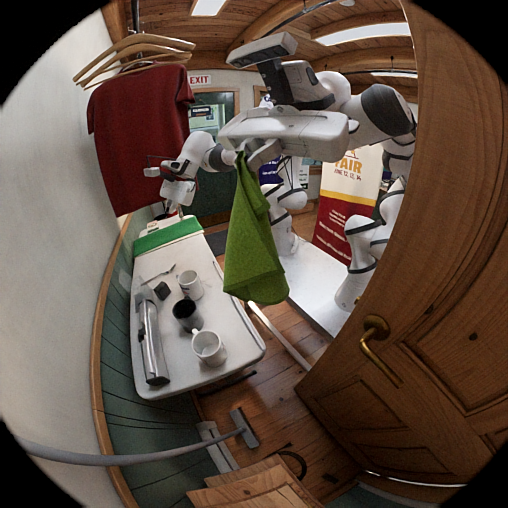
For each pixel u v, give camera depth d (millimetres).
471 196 81
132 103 359
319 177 3113
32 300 125
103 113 318
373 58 659
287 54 89
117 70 428
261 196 178
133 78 279
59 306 212
